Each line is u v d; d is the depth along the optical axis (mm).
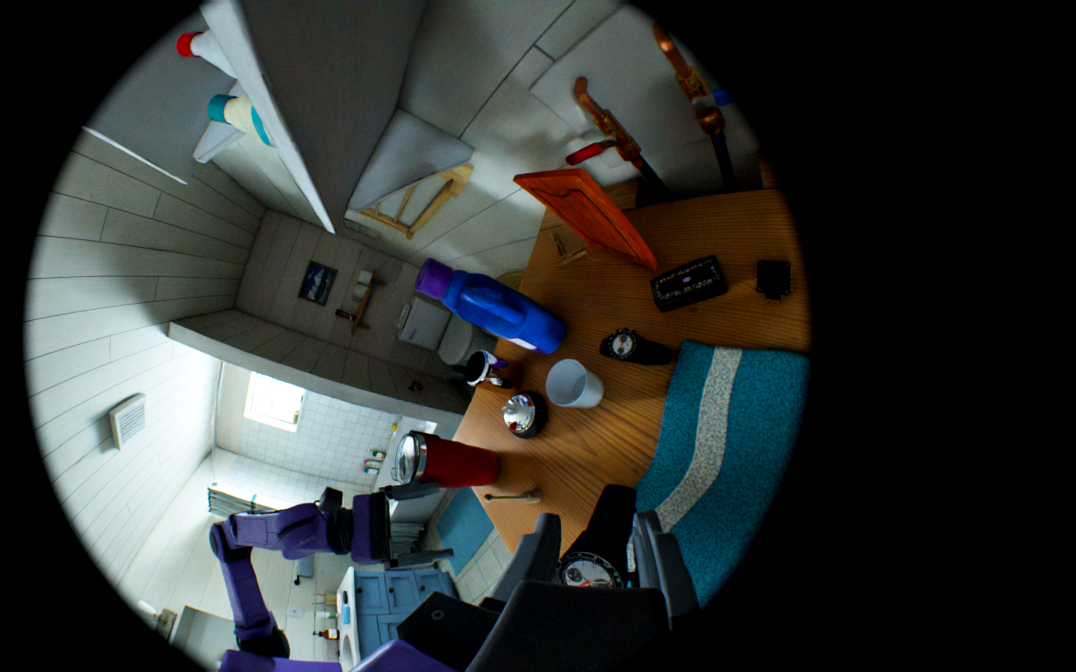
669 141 164
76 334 380
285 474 2086
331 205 289
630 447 204
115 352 605
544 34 136
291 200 1260
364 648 633
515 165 412
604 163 289
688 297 172
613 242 261
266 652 192
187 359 1239
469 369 468
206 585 745
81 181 235
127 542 541
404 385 1756
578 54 133
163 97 145
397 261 2034
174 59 114
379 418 2304
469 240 974
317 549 226
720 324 142
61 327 306
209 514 1241
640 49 86
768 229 85
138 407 792
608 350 237
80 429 395
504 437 412
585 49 123
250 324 1592
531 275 496
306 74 86
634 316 251
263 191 1203
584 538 75
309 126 128
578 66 148
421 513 1803
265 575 1049
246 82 65
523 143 342
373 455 2324
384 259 2002
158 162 210
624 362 249
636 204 271
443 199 614
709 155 141
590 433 262
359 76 145
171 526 944
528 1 101
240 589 267
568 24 109
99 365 514
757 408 87
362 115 214
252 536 272
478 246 1001
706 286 149
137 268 640
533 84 208
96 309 464
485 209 660
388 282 2055
